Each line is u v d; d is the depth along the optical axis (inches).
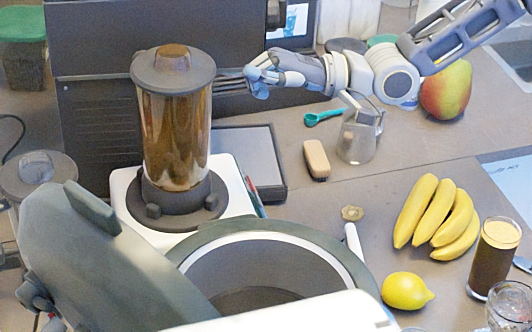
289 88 67.51
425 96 66.91
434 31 45.52
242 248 45.92
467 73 65.78
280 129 66.52
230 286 47.49
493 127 68.14
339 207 59.71
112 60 49.73
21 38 64.44
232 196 51.52
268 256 46.50
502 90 72.52
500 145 66.28
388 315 19.70
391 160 64.13
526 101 71.39
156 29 48.80
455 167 63.83
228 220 47.11
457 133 67.24
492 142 66.54
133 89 51.45
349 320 19.12
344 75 45.55
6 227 56.51
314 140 63.44
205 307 27.63
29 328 49.83
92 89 50.99
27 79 68.11
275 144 62.03
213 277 46.25
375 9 75.65
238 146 62.00
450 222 55.21
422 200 55.79
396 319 51.84
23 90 68.96
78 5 46.97
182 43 49.69
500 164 68.16
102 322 29.18
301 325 19.00
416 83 46.34
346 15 75.16
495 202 60.86
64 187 27.71
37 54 67.44
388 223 58.64
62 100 51.18
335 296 20.38
